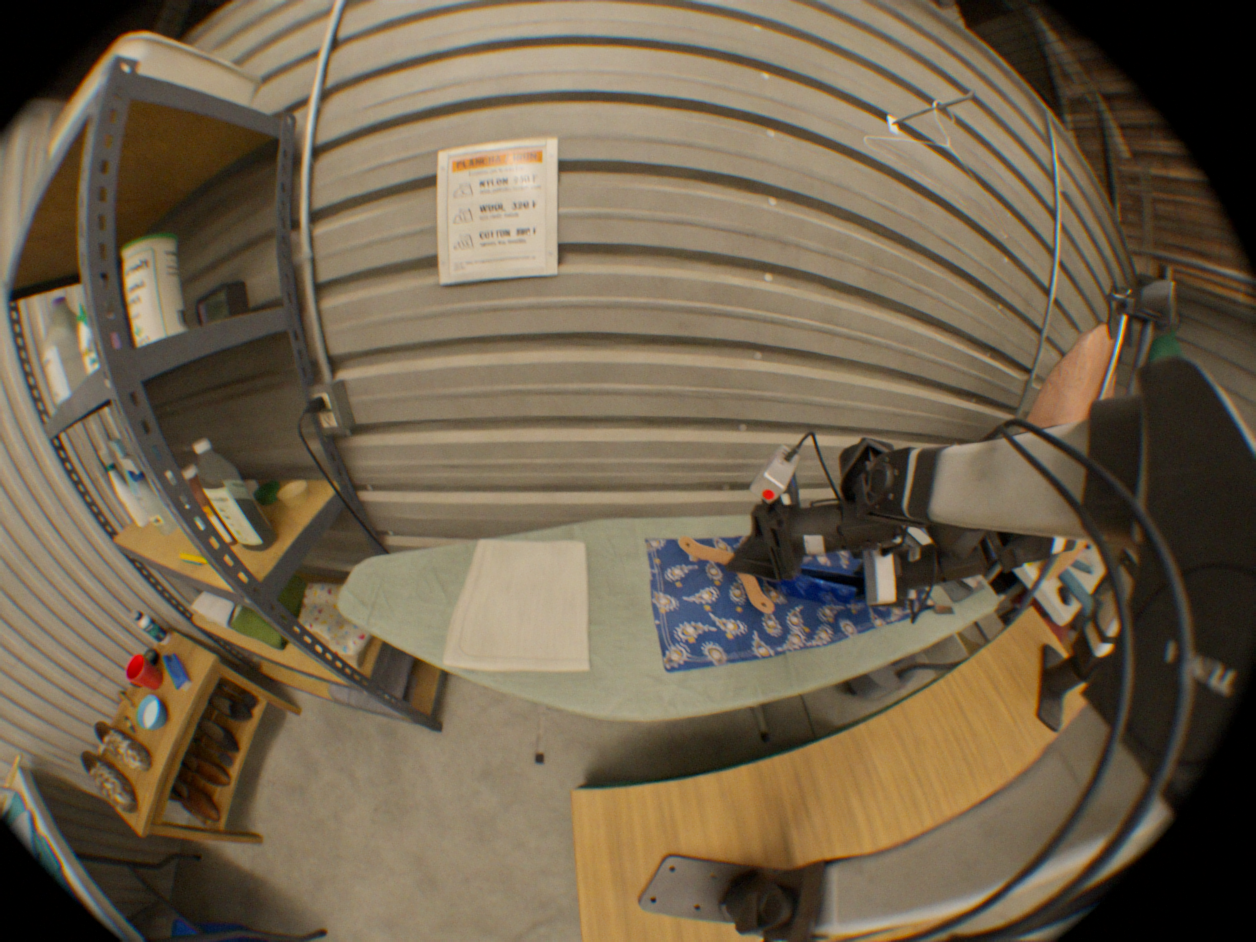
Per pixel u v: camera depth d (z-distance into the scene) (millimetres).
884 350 463
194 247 253
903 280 371
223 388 480
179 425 497
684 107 243
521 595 441
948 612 329
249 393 490
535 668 341
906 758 158
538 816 569
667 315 455
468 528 705
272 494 501
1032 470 67
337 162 250
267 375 480
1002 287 309
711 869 109
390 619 387
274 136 146
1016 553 144
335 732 702
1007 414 532
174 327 217
